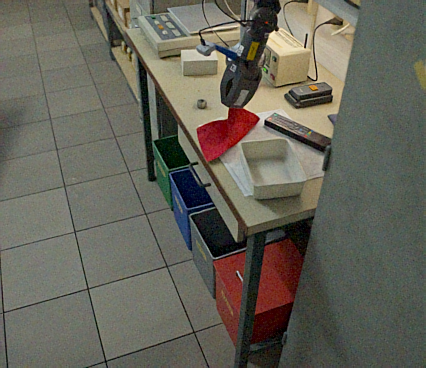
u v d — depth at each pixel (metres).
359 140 0.818
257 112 1.397
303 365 1.298
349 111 0.826
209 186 1.274
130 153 2.540
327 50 1.622
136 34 1.837
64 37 3.743
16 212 2.168
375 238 0.838
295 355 1.338
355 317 0.967
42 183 2.334
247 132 1.283
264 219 1.048
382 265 0.836
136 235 2.074
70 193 2.280
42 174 2.388
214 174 1.169
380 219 0.811
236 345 1.479
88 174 2.395
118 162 2.477
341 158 0.886
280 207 1.080
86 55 3.482
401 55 0.669
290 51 1.451
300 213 1.074
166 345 1.660
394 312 0.831
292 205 1.086
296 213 1.068
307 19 1.693
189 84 1.523
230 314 1.588
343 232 0.940
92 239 2.050
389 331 0.859
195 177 1.274
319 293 1.104
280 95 1.480
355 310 0.961
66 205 2.213
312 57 1.724
